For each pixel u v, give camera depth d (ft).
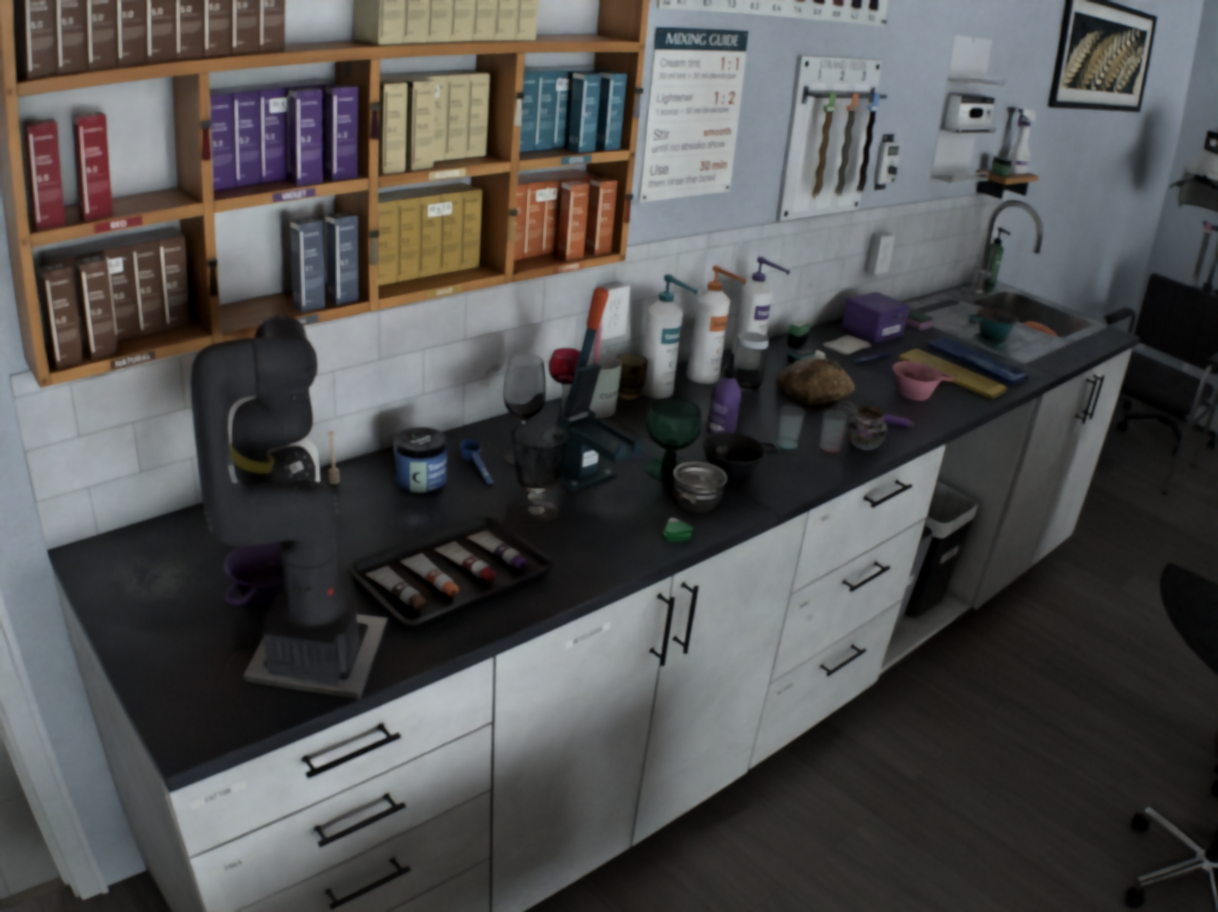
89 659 4.916
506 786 5.628
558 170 6.583
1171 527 12.438
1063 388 9.115
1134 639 10.139
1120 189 13.547
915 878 7.212
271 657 4.434
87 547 5.282
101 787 6.104
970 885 7.138
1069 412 9.527
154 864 5.787
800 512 6.410
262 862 4.543
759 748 7.733
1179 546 11.997
